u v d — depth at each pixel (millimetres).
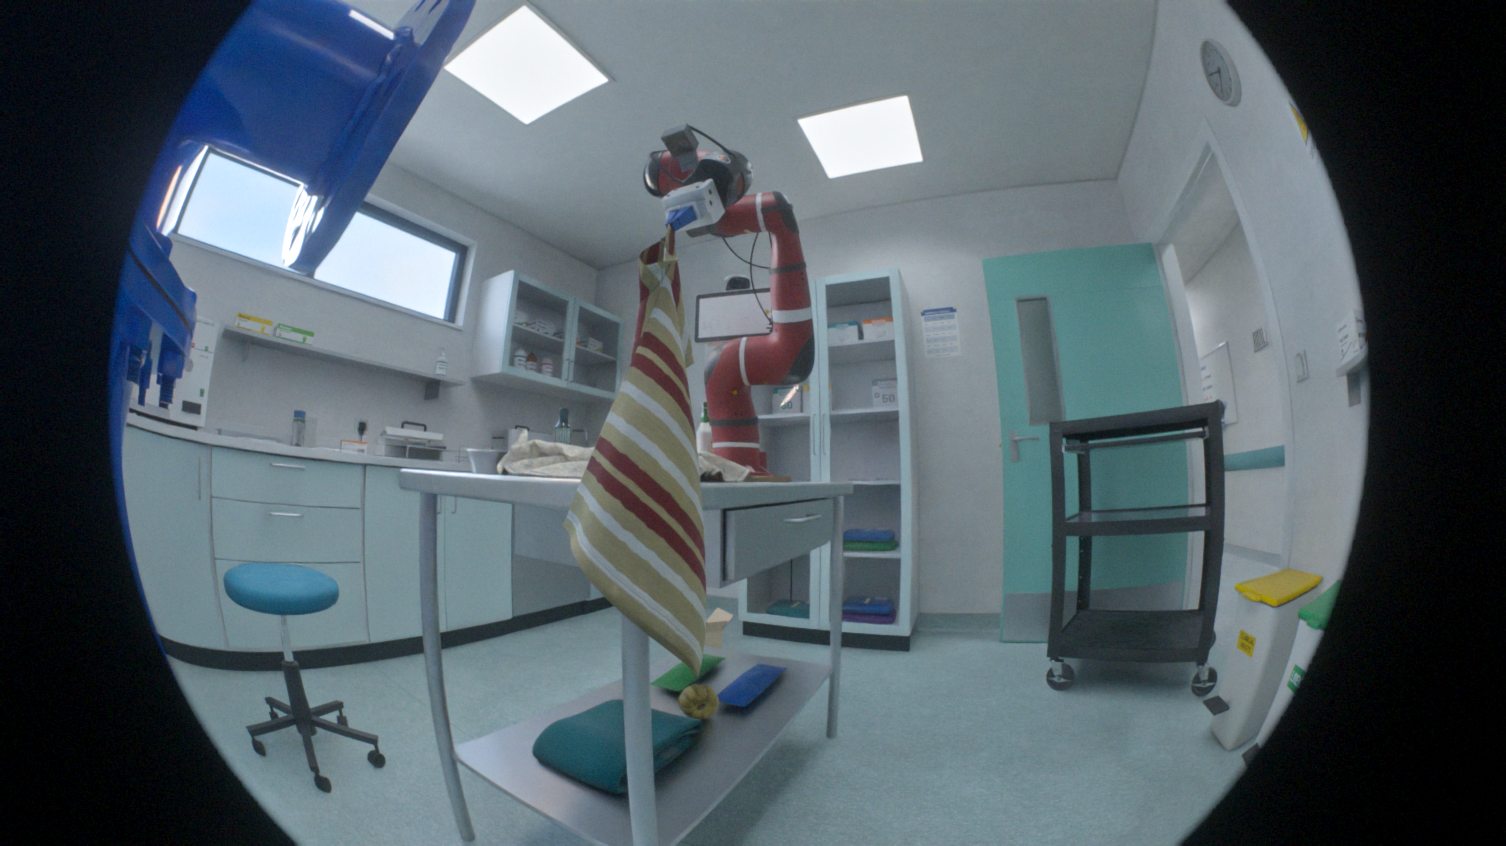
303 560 1299
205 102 90
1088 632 1511
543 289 2947
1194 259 2956
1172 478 1767
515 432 2607
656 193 869
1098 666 1521
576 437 3604
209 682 658
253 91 120
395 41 183
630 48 1688
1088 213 2322
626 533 500
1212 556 1059
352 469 1552
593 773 696
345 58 159
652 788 520
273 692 926
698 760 830
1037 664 1701
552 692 1593
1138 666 1395
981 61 1638
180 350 155
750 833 850
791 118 2146
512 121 2068
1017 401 2215
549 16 1461
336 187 171
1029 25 1371
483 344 2743
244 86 112
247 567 776
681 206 662
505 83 1790
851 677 1836
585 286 3788
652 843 496
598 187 2734
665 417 551
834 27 1573
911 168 2495
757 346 1284
